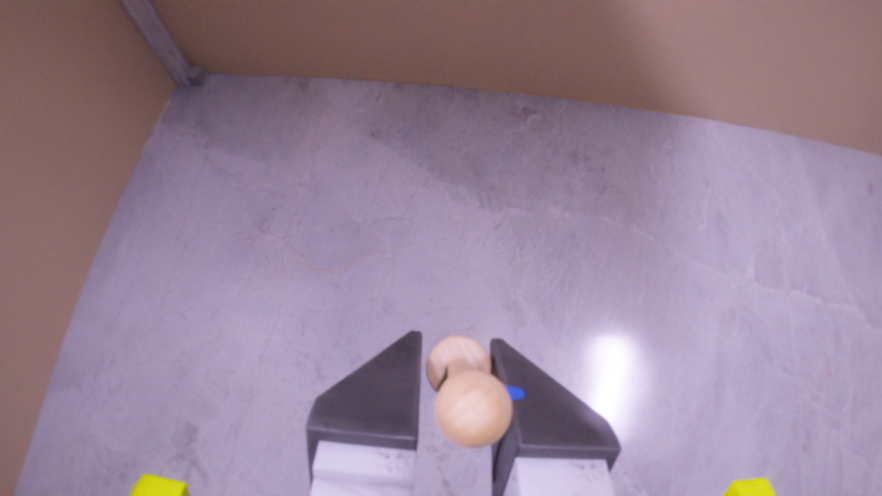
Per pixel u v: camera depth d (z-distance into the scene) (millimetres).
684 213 452
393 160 498
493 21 442
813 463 346
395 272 448
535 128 503
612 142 490
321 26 482
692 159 476
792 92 429
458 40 472
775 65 406
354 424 113
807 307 403
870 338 384
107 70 453
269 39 508
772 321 402
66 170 423
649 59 443
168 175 515
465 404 73
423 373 408
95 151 459
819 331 393
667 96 481
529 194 471
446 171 488
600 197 465
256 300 445
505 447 127
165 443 393
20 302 382
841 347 384
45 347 416
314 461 107
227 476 380
